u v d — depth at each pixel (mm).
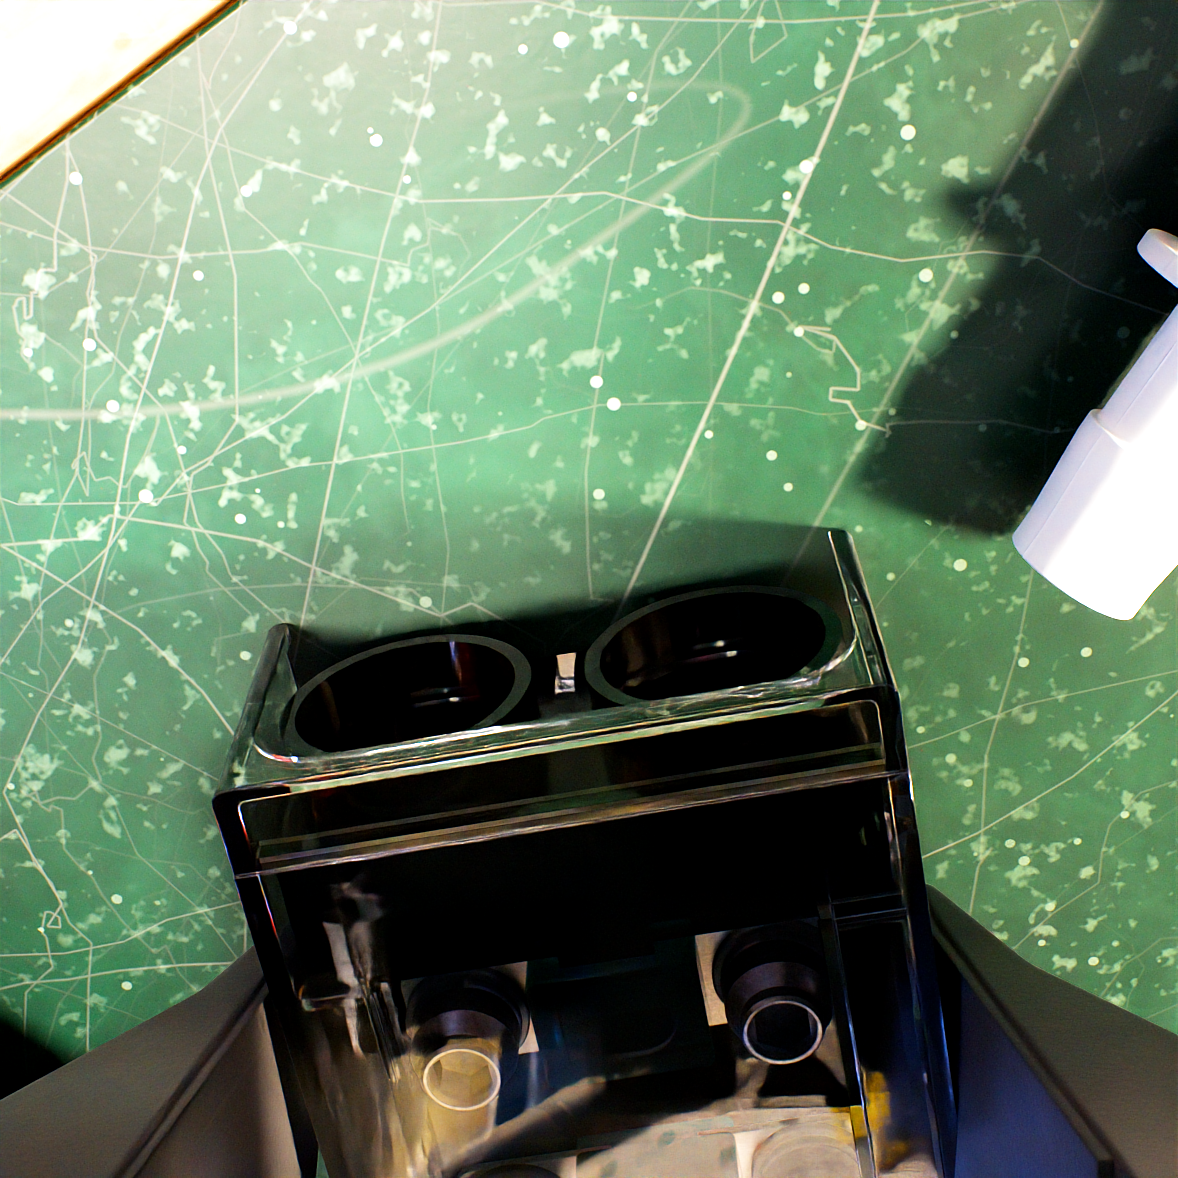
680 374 183
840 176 175
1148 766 200
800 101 172
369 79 171
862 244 177
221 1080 162
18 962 212
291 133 173
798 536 190
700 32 169
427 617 194
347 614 194
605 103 172
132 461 187
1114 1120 140
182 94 172
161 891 208
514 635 195
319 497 188
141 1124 147
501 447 186
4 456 187
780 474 187
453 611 193
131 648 195
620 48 170
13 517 189
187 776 202
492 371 183
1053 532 172
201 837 205
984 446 186
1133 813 203
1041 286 179
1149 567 170
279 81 171
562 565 191
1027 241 177
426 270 179
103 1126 147
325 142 174
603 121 173
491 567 191
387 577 192
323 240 177
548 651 195
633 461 186
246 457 187
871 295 179
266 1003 178
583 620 194
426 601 193
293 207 176
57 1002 214
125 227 177
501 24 169
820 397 184
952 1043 181
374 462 187
